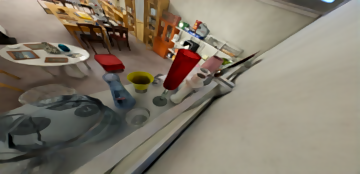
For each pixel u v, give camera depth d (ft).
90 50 7.878
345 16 1.089
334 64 0.380
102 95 1.109
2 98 3.749
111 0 14.346
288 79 0.505
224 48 7.234
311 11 4.023
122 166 1.001
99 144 0.783
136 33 11.083
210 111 0.874
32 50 4.145
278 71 0.735
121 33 8.128
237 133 0.354
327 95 0.267
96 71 6.448
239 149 0.281
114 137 0.853
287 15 4.515
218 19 6.471
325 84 0.310
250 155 0.243
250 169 0.212
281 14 4.616
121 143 0.393
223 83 1.206
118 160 0.352
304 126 0.227
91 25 5.931
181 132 0.780
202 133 0.541
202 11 6.862
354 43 0.433
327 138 0.180
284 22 4.686
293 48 1.232
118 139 0.853
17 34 6.400
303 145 0.193
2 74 4.358
